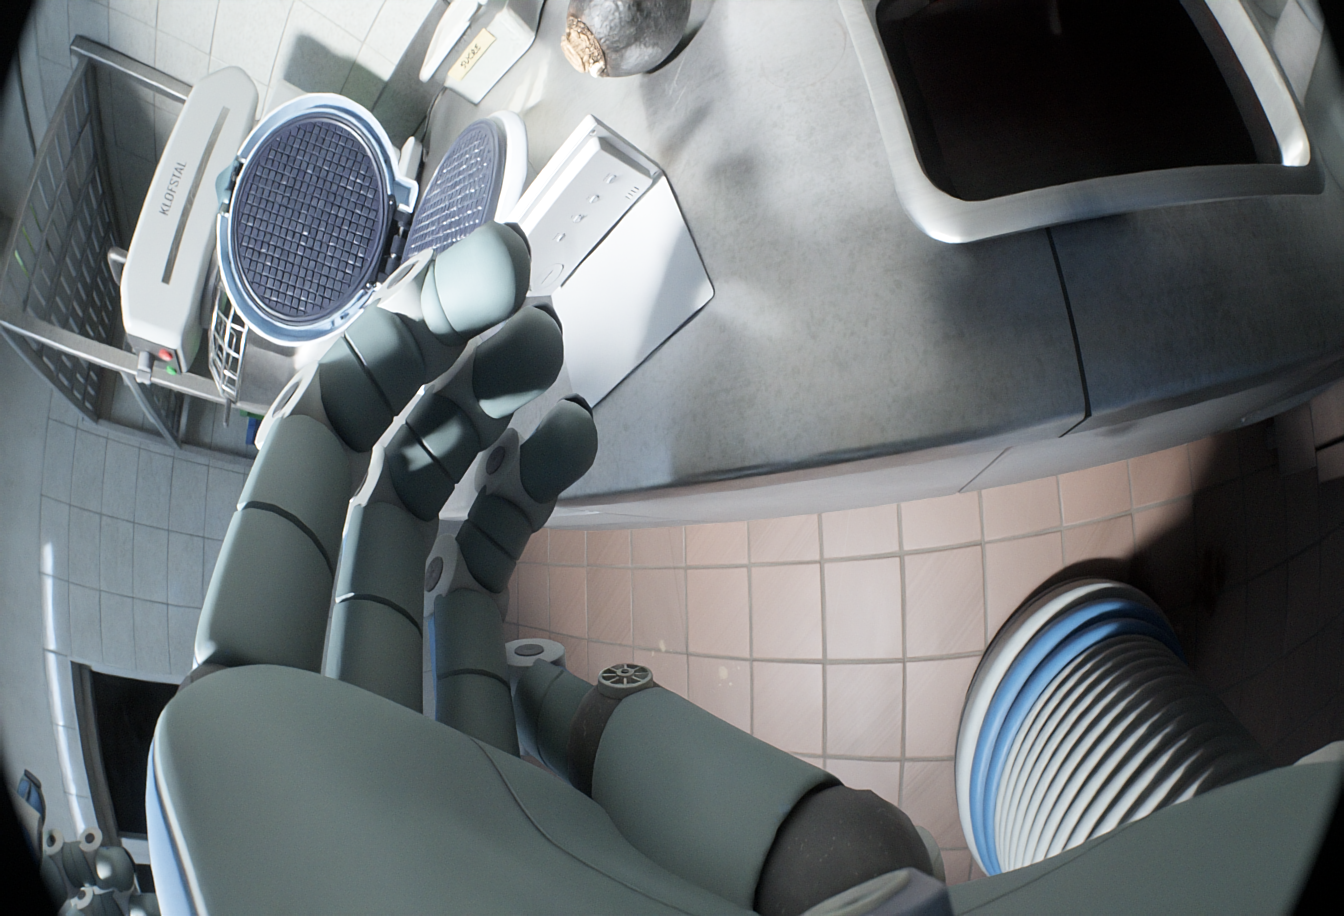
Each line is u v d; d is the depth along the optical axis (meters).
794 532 1.063
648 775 0.080
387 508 0.108
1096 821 0.248
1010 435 0.142
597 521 0.856
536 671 0.133
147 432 0.676
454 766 0.051
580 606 1.425
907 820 0.057
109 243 0.408
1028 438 0.150
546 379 0.135
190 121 0.244
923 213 0.129
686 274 0.233
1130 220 0.107
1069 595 0.590
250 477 0.061
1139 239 0.105
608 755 0.092
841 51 0.199
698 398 0.220
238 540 0.051
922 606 0.860
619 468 0.243
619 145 0.198
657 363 0.238
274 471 0.065
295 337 0.327
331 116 0.311
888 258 0.174
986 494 0.813
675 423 0.226
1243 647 0.309
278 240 0.297
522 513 0.148
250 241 0.275
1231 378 0.073
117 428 0.549
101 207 0.316
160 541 0.691
